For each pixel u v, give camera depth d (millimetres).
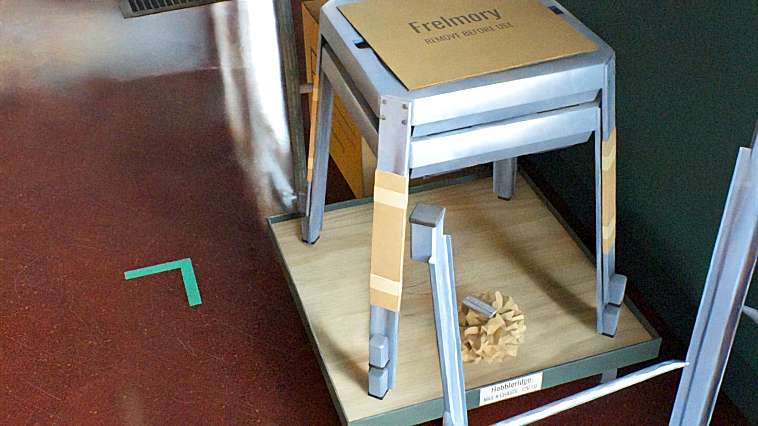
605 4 1777
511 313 1524
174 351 1765
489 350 1490
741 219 1017
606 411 1625
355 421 1429
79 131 2411
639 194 1802
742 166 990
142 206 2141
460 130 1286
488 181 1960
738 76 1442
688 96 1580
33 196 2182
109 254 2003
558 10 1460
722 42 1462
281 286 1908
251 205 2135
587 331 1596
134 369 1729
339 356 1560
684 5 1537
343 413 1443
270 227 1830
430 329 1608
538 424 1605
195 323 1825
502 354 1504
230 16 2950
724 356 1112
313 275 1729
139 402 1664
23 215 2123
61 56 2753
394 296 1380
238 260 1978
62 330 1817
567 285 1691
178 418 1633
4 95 2572
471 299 1517
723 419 1605
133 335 1802
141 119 2453
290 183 2202
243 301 1874
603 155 1375
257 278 1929
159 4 3028
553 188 2164
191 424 1621
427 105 1230
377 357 1425
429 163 1287
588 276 1710
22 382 1709
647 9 1644
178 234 2054
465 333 1504
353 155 2084
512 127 1301
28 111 2499
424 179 2121
